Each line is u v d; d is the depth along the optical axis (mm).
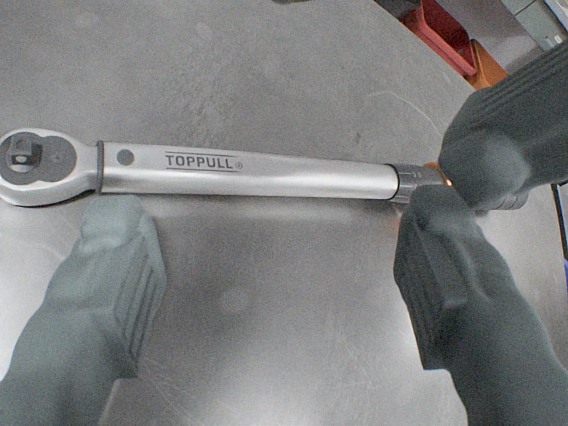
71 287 77
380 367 158
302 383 137
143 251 93
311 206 170
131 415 102
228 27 186
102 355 70
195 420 112
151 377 110
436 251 83
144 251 93
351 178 161
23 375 55
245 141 164
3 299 94
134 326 81
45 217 110
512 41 1761
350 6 264
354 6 268
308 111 193
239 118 167
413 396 162
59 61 130
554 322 270
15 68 119
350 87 221
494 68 1801
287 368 136
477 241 88
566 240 1969
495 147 68
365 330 161
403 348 169
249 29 194
